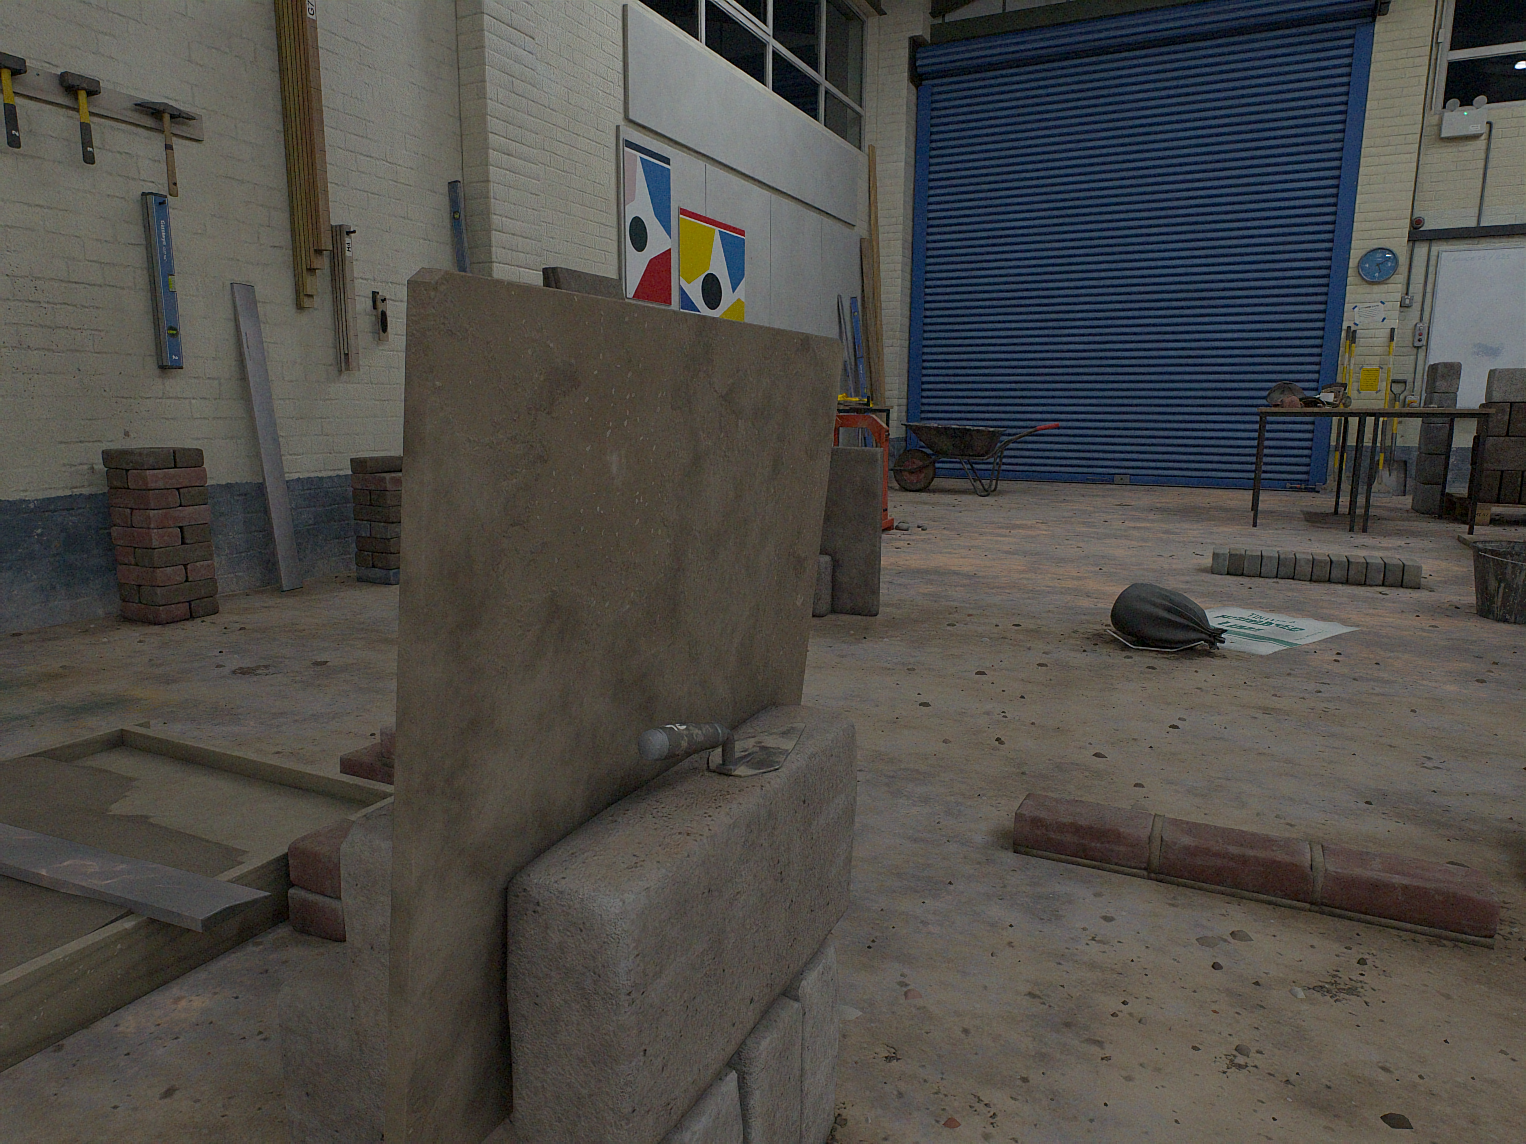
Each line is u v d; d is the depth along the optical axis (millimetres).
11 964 1140
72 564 3328
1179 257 9104
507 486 597
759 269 7688
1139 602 3036
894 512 6975
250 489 3904
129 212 3404
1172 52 8887
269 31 3822
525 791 674
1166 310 9217
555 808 711
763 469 920
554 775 702
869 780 1969
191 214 3601
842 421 5786
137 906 1240
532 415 605
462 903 635
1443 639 3216
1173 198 9052
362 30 4209
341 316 4170
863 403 7441
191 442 3669
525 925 662
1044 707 2457
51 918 1237
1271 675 2767
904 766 2047
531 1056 679
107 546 3427
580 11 5511
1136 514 6944
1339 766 2066
